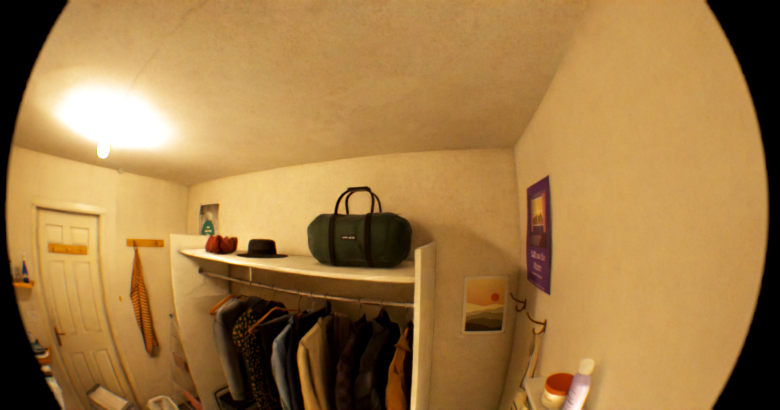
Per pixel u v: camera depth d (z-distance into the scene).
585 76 0.369
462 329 1.184
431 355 1.165
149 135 0.768
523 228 1.085
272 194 1.611
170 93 0.530
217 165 1.429
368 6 0.377
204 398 1.094
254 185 1.674
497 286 1.158
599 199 0.403
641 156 0.239
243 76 0.566
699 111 0.079
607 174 0.362
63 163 0.510
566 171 0.576
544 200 0.772
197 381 1.104
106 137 0.517
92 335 0.638
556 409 0.323
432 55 0.542
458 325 1.197
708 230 0.087
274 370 0.891
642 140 0.229
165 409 1.010
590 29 0.275
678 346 0.098
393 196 1.365
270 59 0.517
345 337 1.197
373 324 0.934
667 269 0.170
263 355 1.056
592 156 0.418
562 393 0.324
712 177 0.077
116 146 0.745
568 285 0.550
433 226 1.289
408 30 0.452
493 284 1.165
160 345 1.353
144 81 0.410
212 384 1.227
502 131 0.998
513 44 0.451
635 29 0.146
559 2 0.272
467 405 1.110
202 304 1.368
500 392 1.067
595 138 0.392
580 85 0.404
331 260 1.047
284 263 1.076
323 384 0.929
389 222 0.995
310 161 1.498
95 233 0.923
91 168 0.838
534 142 0.841
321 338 0.996
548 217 0.727
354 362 0.854
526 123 0.886
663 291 0.170
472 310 1.180
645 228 0.238
